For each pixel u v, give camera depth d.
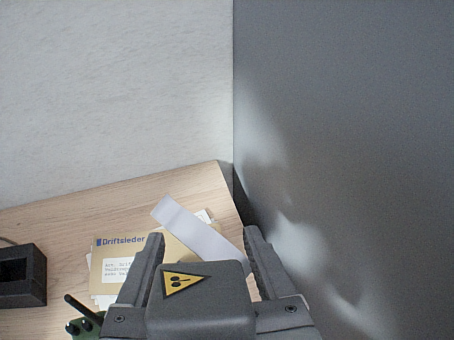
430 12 0.104
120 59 0.399
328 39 0.202
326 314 0.309
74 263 0.430
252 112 0.428
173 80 0.457
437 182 0.132
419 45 0.121
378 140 0.179
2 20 0.271
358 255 0.227
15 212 0.496
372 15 0.148
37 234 0.464
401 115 0.151
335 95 0.216
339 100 0.213
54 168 0.489
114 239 0.459
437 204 0.134
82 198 0.531
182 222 0.205
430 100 0.125
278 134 0.351
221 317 0.070
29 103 0.383
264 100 0.370
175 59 0.431
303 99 0.269
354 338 0.246
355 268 0.235
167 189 0.551
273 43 0.299
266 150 0.406
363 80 0.178
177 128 0.527
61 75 0.377
